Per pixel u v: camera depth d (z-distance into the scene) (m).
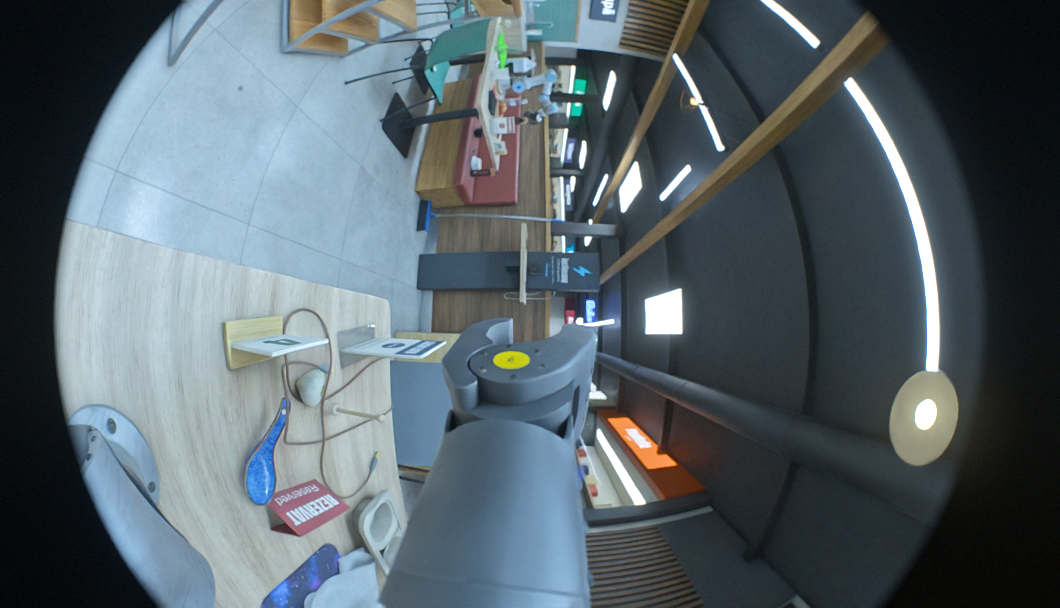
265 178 0.590
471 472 0.074
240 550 0.083
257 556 0.100
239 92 0.293
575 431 0.163
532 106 2.323
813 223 1.089
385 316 0.485
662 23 1.649
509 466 0.076
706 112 1.713
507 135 2.228
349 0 0.342
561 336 0.160
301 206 0.829
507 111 2.251
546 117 2.281
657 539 1.720
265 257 0.679
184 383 0.092
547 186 2.230
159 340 0.068
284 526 0.155
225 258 0.489
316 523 0.174
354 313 0.384
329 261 1.079
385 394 0.476
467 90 1.991
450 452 0.087
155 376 0.060
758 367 1.840
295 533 0.144
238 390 0.158
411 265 2.030
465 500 0.063
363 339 0.410
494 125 1.359
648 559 1.478
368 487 0.368
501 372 0.118
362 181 1.243
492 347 0.144
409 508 1.732
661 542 1.675
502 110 1.599
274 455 0.190
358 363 0.393
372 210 1.401
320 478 0.258
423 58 1.467
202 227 0.368
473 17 0.637
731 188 2.081
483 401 0.117
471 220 2.273
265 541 0.124
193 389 0.102
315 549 0.194
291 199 0.760
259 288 0.193
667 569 1.291
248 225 0.568
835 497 0.582
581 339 0.156
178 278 0.088
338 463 0.305
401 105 1.410
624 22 1.825
